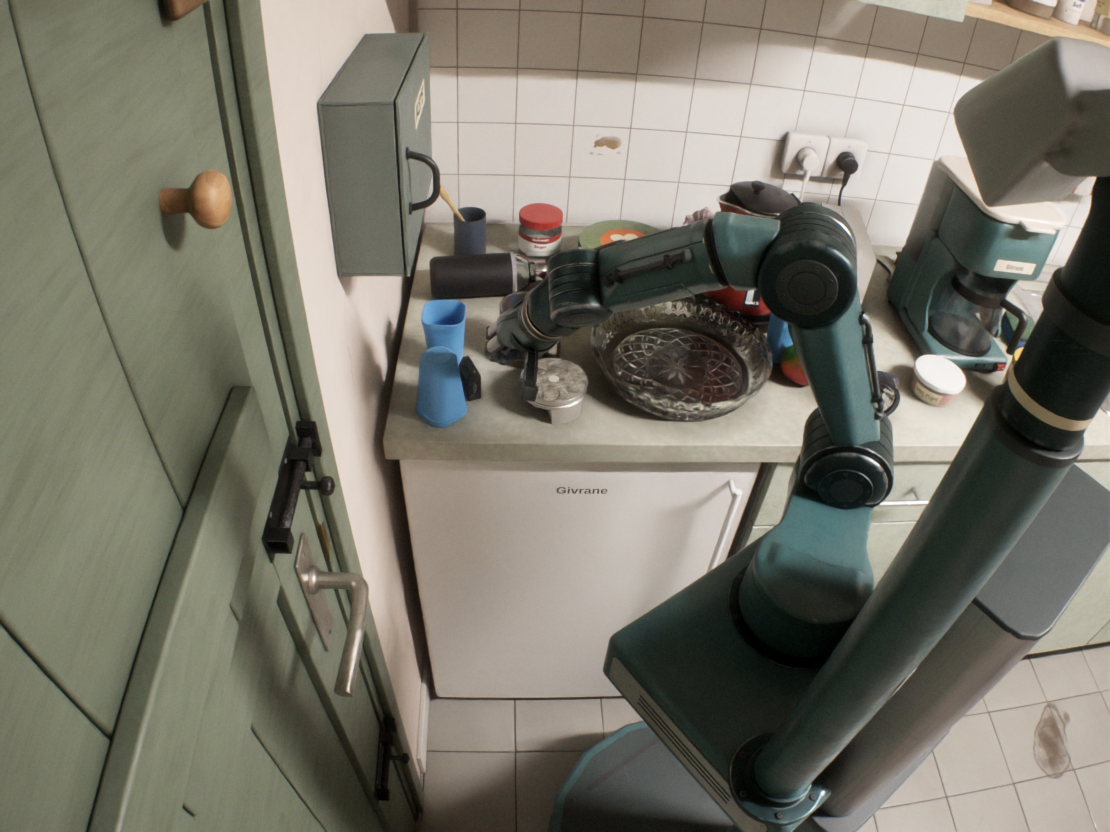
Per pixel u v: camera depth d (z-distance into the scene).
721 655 0.711
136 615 0.306
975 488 0.321
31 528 0.227
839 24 1.199
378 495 1.080
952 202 1.104
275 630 0.611
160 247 0.330
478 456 1.040
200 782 0.360
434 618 1.373
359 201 0.727
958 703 0.477
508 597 1.330
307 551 0.677
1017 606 0.426
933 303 1.268
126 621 0.296
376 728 1.035
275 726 0.592
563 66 1.253
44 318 0.235
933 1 0.889
